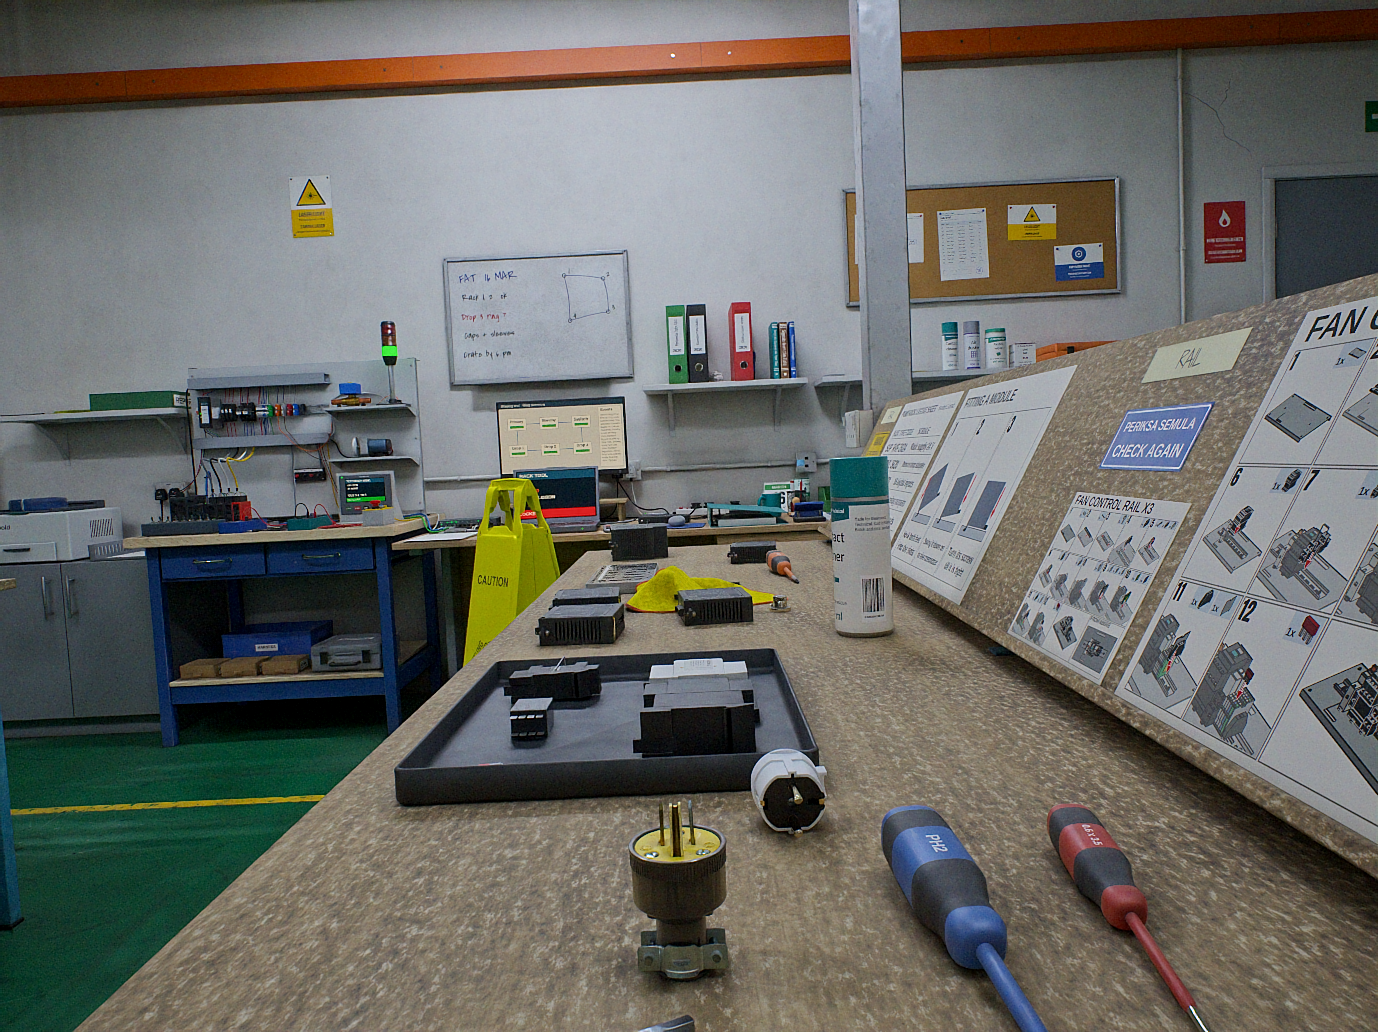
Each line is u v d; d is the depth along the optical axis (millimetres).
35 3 4120
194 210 4176
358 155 4160
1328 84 4136
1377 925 408
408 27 4125
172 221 4179
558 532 3547
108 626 3791
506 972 403
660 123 4150
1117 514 814
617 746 700
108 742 3734
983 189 4154
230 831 2741
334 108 4147
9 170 4166
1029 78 4136
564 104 4145
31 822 2891
